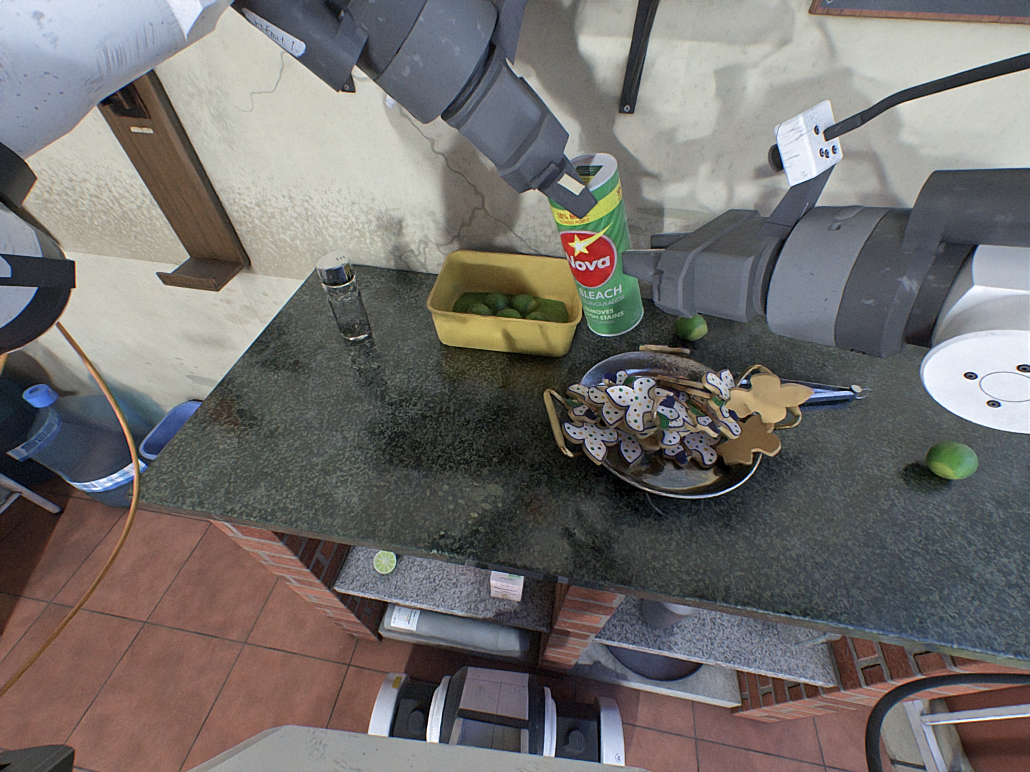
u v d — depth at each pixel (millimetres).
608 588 495
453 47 265
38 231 223
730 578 491
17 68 176
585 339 754
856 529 533
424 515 534
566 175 339
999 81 529
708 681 1136
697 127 616
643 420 543
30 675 1185
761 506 550
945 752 1113
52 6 177
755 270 296
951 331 212
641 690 1187
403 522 527
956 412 228
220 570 1376
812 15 513
